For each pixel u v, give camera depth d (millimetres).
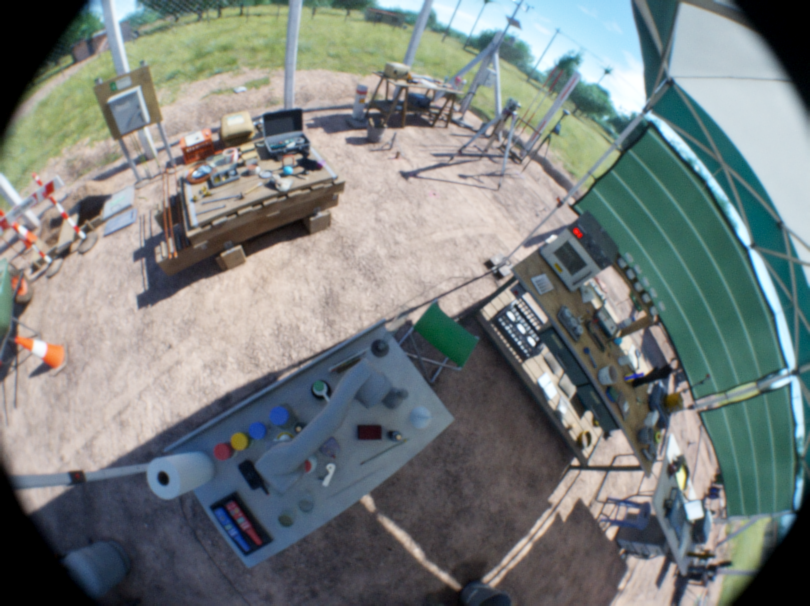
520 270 1368
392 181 2650
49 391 564
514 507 1417
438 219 2563
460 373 1826
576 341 1264
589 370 1198
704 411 1089
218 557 728
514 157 4228
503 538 1275
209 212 1181
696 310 1041
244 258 1638
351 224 2168
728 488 786
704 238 863
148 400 1003
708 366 1030
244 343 1430
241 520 472
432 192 2772
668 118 757
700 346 1062
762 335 619
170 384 1117
